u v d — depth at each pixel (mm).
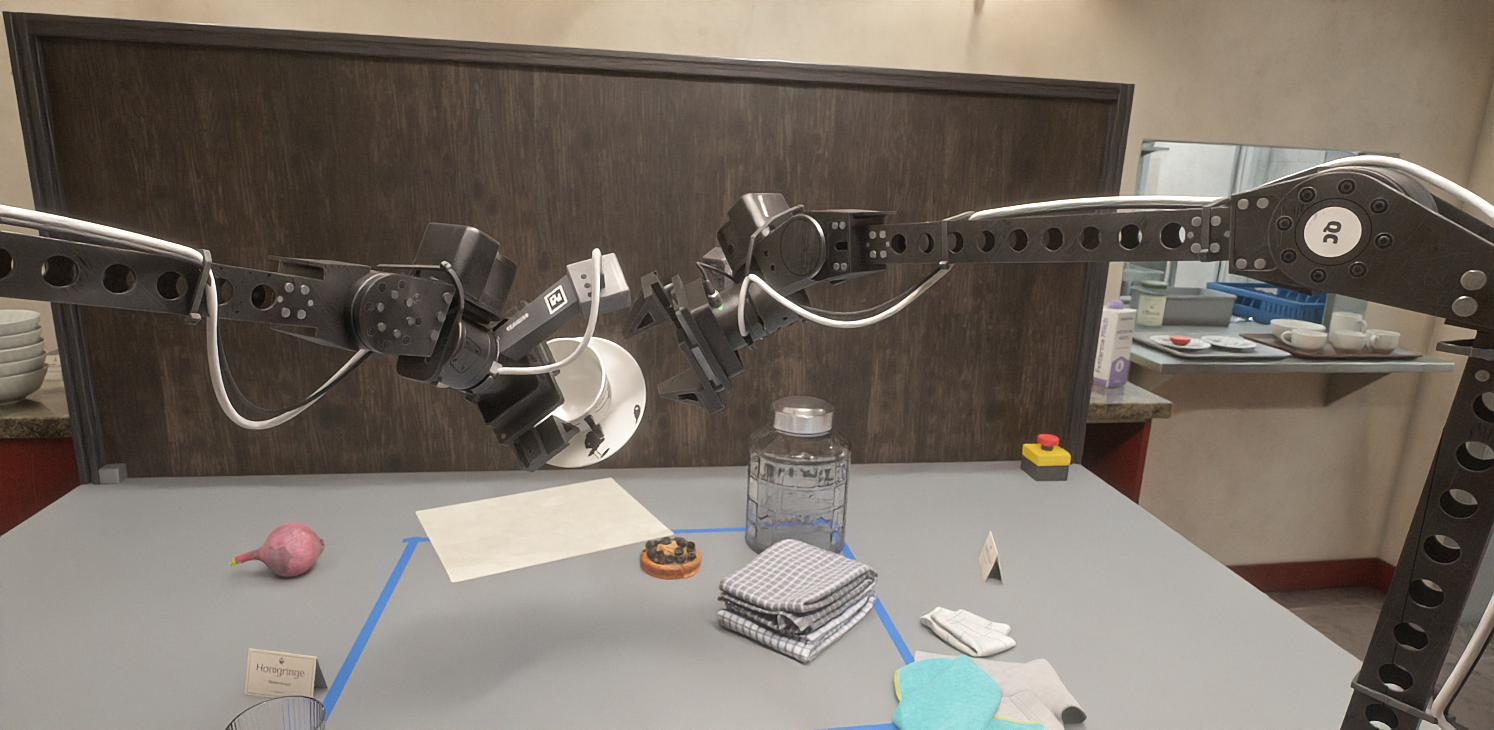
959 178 1611
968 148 1599
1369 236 442
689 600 1179
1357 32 2541
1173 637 1143
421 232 1475
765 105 1518
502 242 1501
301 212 1435
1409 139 2665
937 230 665
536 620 1113
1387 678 513
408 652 1032
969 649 1075
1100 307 1695
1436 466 457
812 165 1558
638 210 1527
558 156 1481
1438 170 2712
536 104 1454
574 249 1525
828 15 2247
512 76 1437
